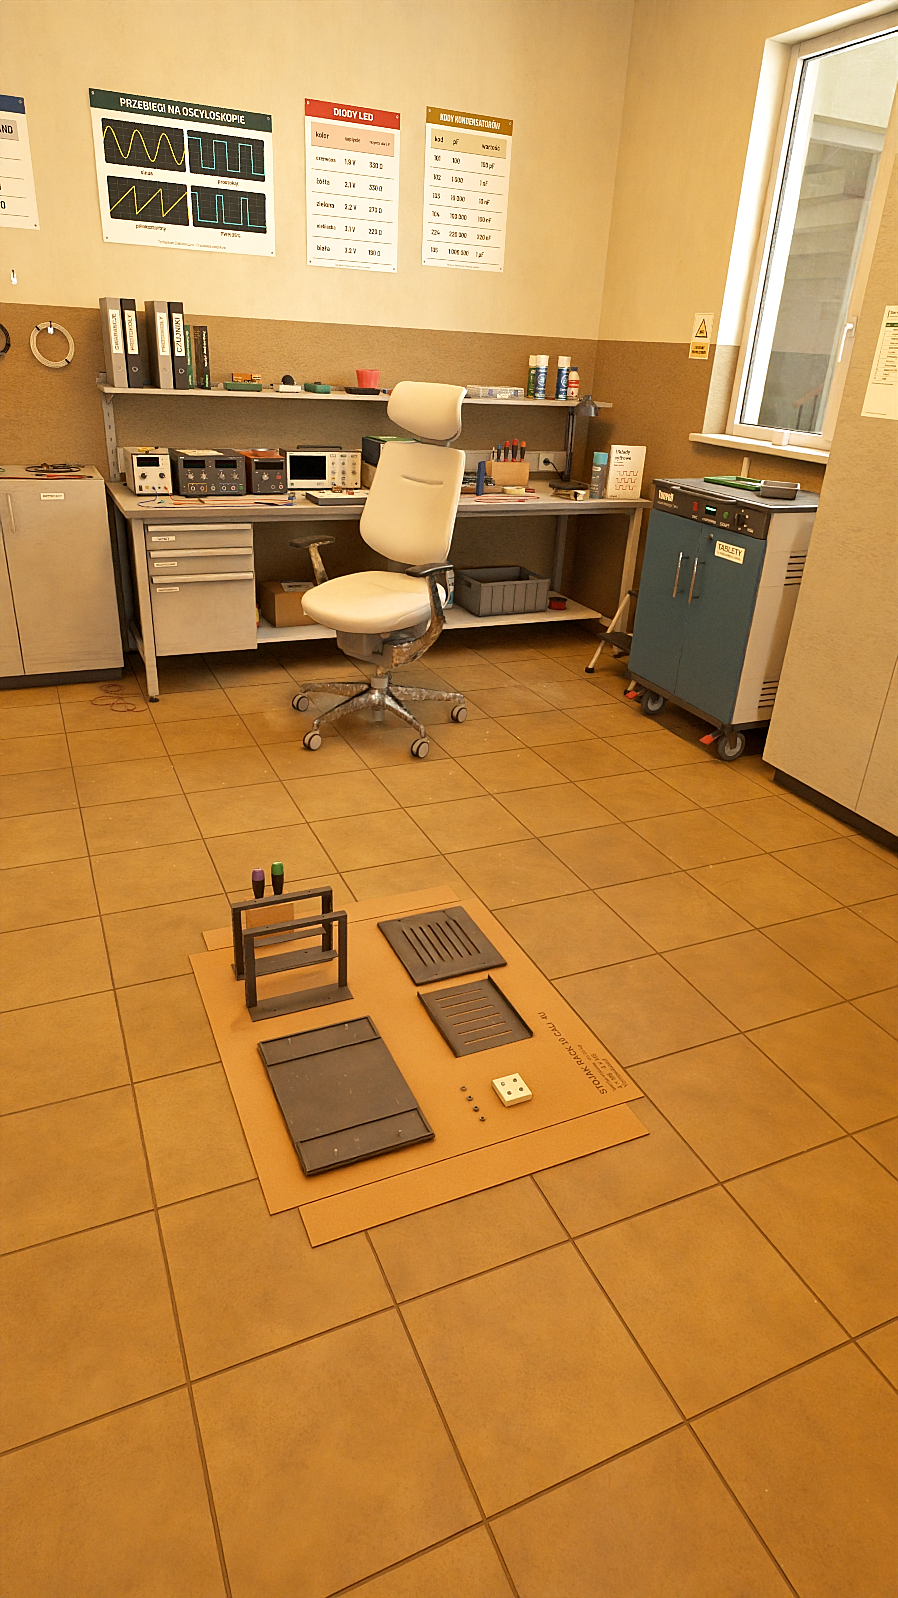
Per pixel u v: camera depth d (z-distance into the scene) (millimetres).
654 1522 1236
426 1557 1188
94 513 3692
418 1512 1233
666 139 4055
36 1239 1569
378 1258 1571
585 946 2424
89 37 3416
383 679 3633
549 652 4753
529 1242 1613
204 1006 2127
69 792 3065
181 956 2297
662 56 4006
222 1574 1161
